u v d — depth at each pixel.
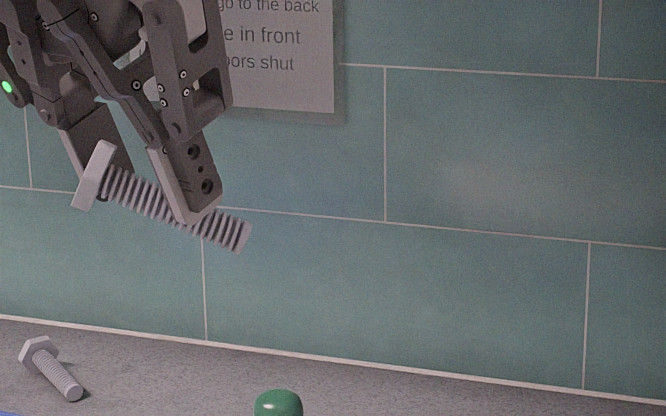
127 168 0.557
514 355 0.990
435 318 1.003
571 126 0.925
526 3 0.911
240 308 1.058
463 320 0.996
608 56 0.902
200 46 0.461
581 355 0.972
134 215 1.066
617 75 0.904
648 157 0.913
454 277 0.988
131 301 1.090
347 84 0.972
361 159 0.985
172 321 1.083
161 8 0.439
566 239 0.950
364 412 0.958
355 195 0.995
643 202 0.924
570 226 0.946
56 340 1.091
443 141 0.960
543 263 0.961
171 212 0.514
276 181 1.014
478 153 0.954
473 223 0.970
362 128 0.978
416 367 1.020
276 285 1.041
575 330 0.968
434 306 1.000
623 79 0.904
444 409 0.960
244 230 0.527
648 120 0.906
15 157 1.088
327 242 1.015
